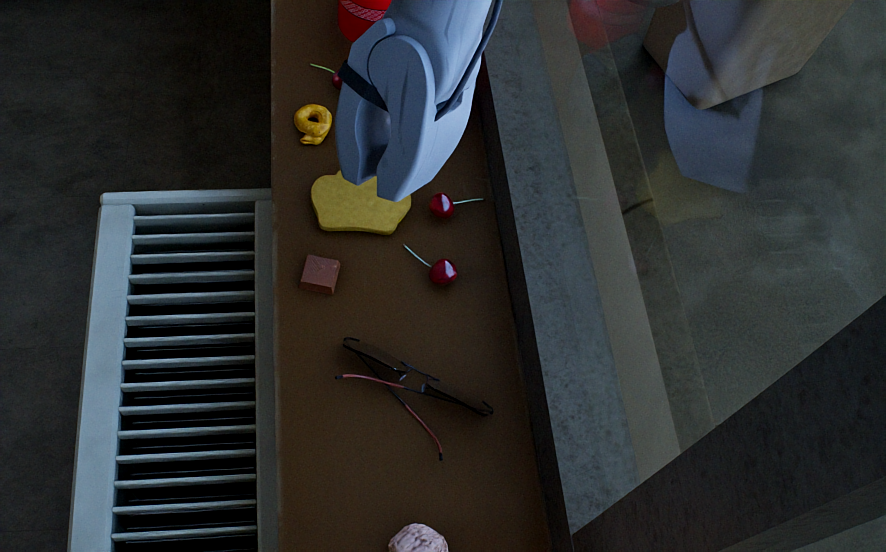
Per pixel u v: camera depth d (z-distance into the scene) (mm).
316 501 613
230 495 724
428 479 632
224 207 842
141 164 1566
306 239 724
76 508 664
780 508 313
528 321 671
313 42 840
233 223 870
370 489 622
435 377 675
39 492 1244
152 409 717
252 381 741
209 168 1580
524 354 686
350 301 699
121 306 759
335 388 659
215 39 1745
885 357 252
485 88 797
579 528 579
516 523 623
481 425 659
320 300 696
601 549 516
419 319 699
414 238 738
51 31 1704
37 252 1447
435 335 693
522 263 684
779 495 314
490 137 783
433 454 642
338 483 622
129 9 1760
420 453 641
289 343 674
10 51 1665
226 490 751
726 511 356
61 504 1240
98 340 739
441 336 694
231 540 719
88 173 1542
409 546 569
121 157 1569
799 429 300
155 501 716
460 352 688
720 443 361
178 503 730
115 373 726
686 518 395
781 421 312
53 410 1311
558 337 653
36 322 1382
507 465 645
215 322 778
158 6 1774
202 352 798
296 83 810
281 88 805
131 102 1636
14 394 1316
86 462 684
